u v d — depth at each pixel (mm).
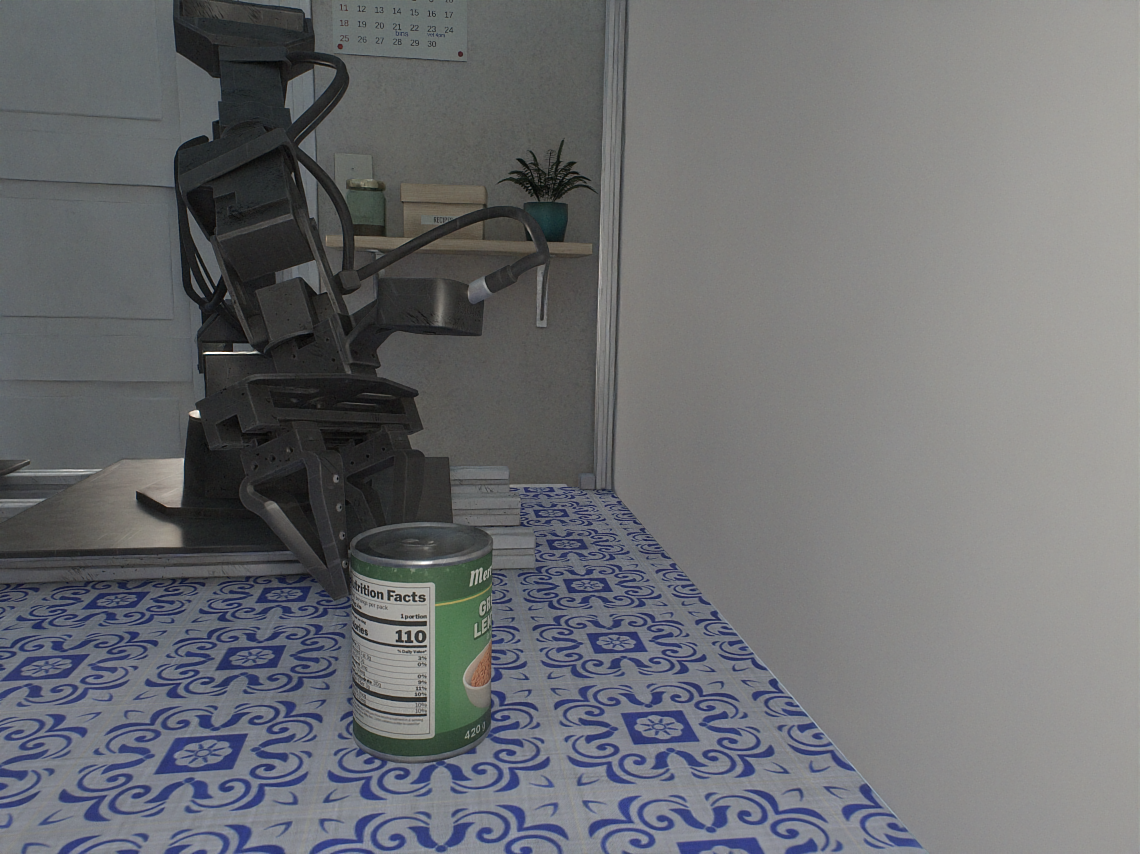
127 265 1644
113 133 1612
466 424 1760
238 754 465
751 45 613
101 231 1630
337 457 460
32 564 724
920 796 402
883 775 434
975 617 359
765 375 585
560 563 799
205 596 698
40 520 774
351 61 1630
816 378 507
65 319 1651
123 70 1594
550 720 507
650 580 758
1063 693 311
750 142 614
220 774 447
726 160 665
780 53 562
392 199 1676
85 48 1581
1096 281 295
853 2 465
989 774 352
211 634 623
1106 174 291
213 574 741
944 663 381
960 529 369
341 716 507
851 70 466
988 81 352
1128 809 283
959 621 370
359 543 476
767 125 583
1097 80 295
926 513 394
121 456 1696
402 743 456
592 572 776
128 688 539
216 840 395
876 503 438
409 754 457
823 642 499
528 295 1736
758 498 598
